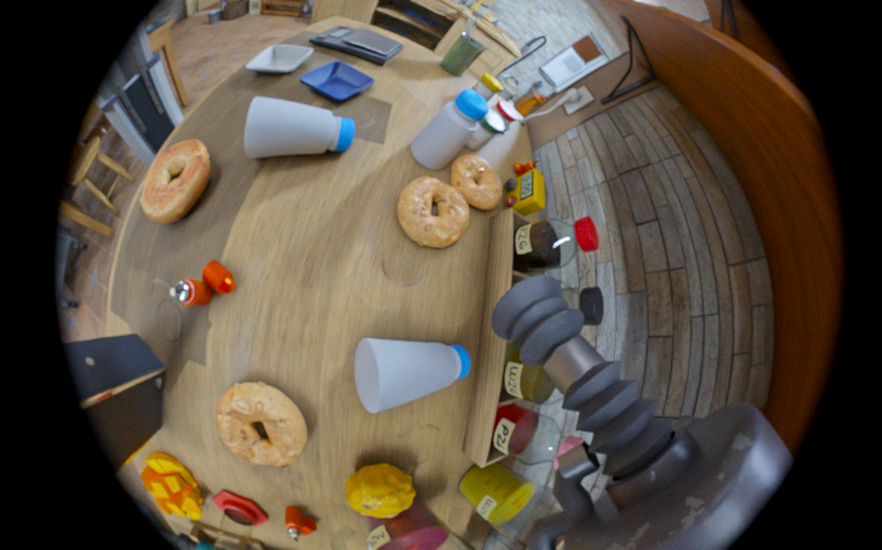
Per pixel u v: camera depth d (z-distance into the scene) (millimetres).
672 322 153
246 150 93
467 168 254
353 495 84
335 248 169
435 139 202
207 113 73
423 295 214
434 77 295
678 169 158
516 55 1121
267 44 551
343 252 173
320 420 128
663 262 180
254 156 107
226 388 83
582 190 326
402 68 252
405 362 134
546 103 441
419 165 238
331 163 174
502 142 369
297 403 121
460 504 175
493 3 879
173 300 62
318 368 141
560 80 1711
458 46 259
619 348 211
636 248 222
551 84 1875
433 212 239
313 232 158
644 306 196
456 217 221
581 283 296
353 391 153
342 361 155
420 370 139
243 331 107
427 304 215
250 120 78
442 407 201
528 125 498
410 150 234
